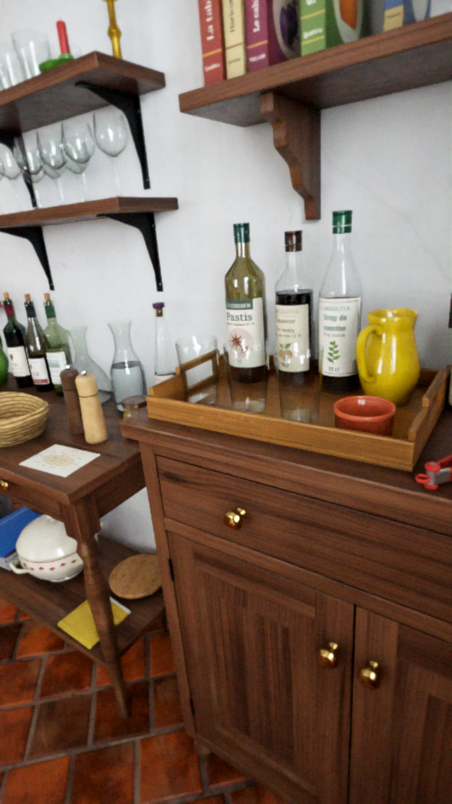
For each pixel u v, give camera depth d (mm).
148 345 1306
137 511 1624
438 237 802
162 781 1077
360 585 636
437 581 565
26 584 1482
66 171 1255
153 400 772
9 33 1202
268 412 756
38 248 1403
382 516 582
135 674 1347
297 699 808
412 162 785
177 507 810
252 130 924
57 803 1052
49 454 1051
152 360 1317
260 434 670
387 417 602
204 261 1098
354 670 699
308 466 593
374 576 617
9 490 1140
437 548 549
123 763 1121
